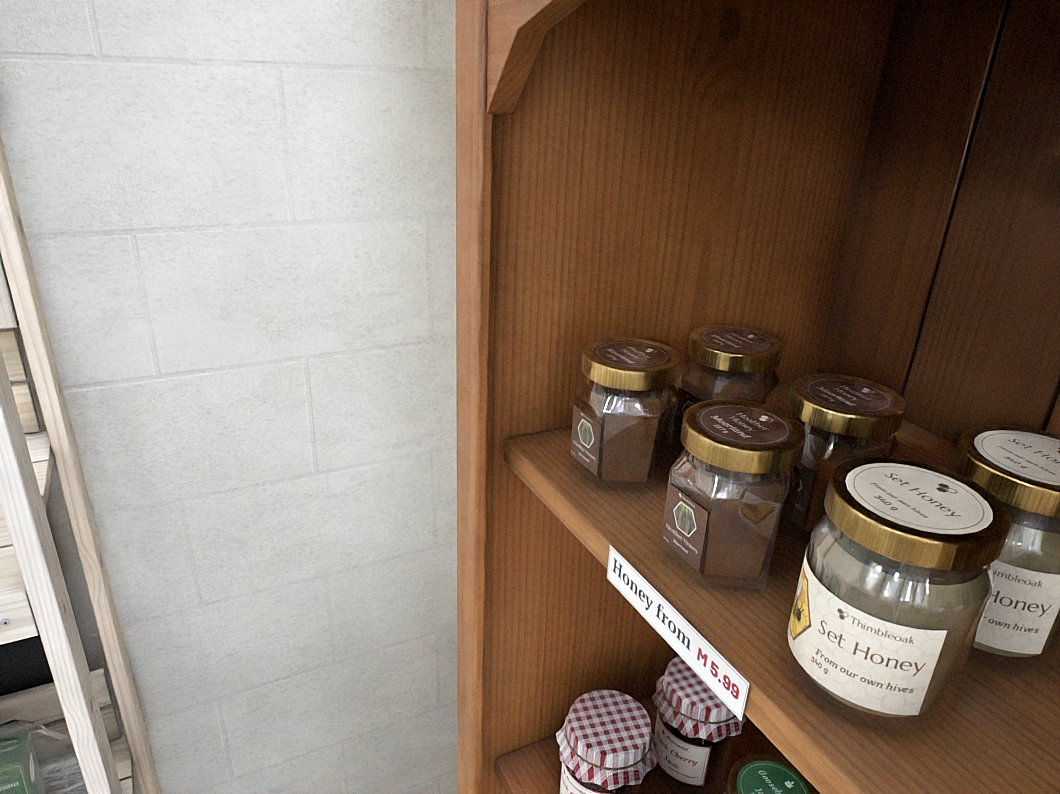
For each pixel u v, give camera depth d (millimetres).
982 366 561
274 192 1138
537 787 681
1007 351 542
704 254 586
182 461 1236
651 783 690
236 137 1086
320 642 1509
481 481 549
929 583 298
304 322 1238
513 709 695
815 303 666
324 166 1156
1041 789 303
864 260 638
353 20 1095
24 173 988
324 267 1217
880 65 593
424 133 1206
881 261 623
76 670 748
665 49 502
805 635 336
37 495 708
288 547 1390
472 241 482
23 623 705
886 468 336
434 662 1674
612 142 511
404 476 1445
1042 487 326
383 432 1386
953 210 565
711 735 640
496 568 616
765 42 535
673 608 394
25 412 985
